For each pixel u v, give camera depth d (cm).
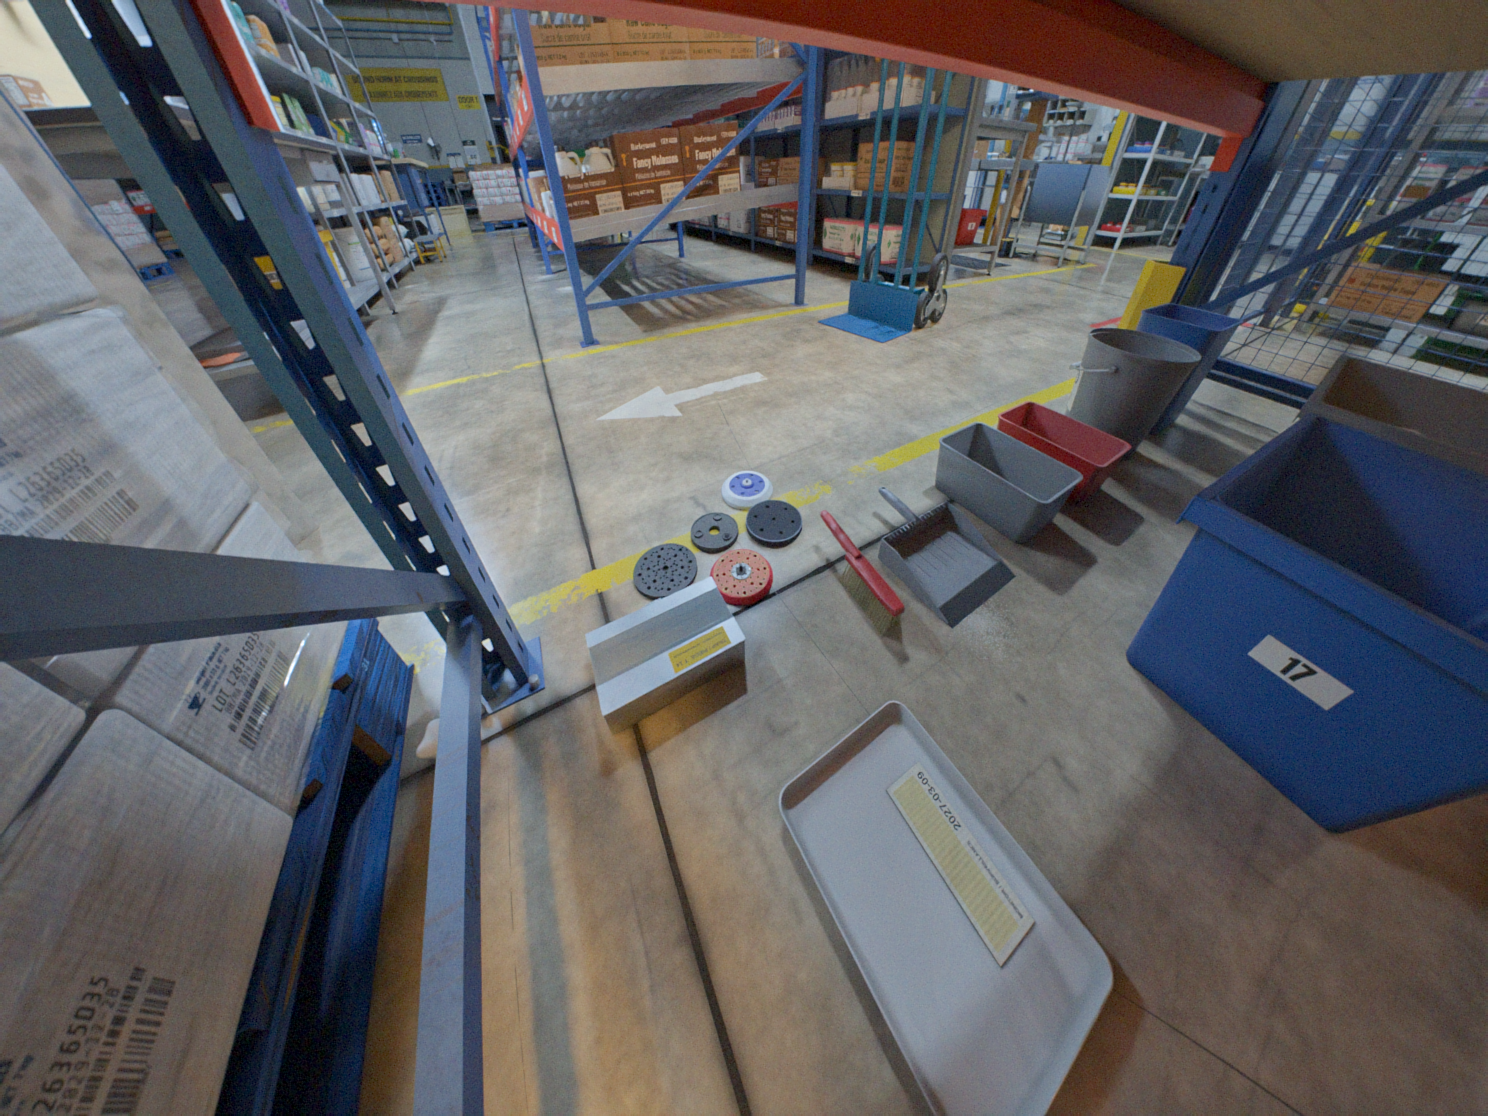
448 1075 26.1
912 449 123.4
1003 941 43.5
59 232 57.8
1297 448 71.9
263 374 33.9
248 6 236.0
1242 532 48.6
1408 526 62.7
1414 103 191.0
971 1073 36.8
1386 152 203.1
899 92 176.0
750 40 188.2
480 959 32.7
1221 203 120.8
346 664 53.8
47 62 135.6
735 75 183.8
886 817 53.2
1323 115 133.1
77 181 451.7
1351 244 101.6
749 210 455.9
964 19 52.4
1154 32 74.1
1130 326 148.8
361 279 311.9
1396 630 38.5
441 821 37.4
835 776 57.1
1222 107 96.1
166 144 28.9
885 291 216.9
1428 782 39.7
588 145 191.5
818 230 407.3
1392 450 63.0
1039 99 372.8
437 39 1131.7
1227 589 52.8
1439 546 60.0
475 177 706.3
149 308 68.5
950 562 87.6
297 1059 36.1
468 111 1240.5
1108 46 67.4
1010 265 378.7
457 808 38.3
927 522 95.2
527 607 80.4
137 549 16.2
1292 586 46.5
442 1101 25.2
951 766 55.7
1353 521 68.3
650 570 86.0
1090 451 108.6
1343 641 43.5
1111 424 112.2
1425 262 216.5
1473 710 35.8
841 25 45.6
